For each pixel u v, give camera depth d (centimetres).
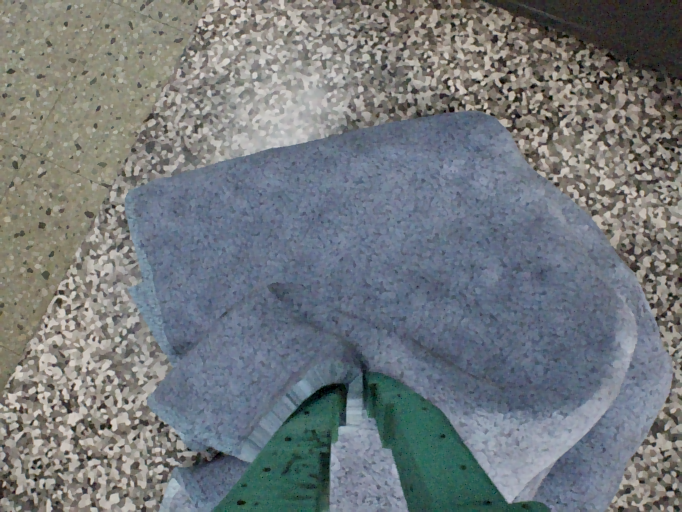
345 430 14.7
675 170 21.1
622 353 14.5
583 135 21.5
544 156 21.4
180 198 20.0
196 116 22.3
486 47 22.2
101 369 20.8
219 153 22.0
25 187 119.3
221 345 15.3
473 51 22.2
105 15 125.0
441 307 15.9
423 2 22.6
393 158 18.6
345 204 18.2
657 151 21.2
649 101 21.6
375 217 17.6
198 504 17.4
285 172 19.3
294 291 16.4
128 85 122.1
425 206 17.5
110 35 124.2
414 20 22.5
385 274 16.4
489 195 17.4
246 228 19.0
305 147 19.8
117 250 21.5
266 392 14.2
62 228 117.5
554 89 21.8
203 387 15.1
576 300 15.4
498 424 13.7
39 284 115.8
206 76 22.5
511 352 15.4
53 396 20.8
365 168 18.7
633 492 19.4
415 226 17.2
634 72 21.8
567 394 14.0
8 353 113.8
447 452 11.2
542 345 15.1
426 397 14.2
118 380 20.7
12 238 117.7
